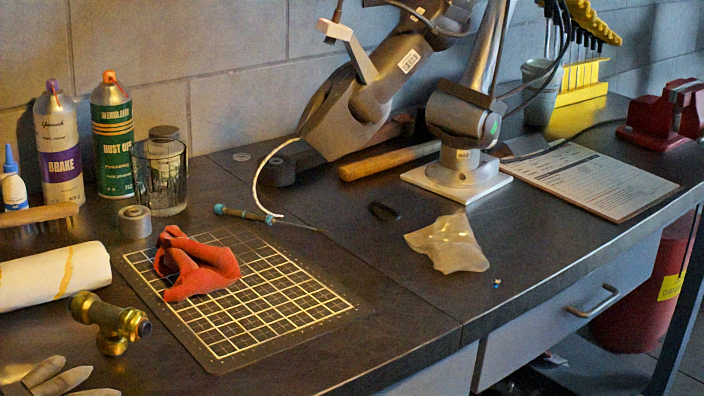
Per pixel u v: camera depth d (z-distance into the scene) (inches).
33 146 43.36
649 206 41.60
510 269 35.57
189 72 48.45
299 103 54.54
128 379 27.26
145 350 29.18
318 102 40.33
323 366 28.49
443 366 33.01
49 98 39.53
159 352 29.11
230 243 38.09
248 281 34.54
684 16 89.38
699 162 48.44
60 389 25.61
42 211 38.11
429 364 30.57
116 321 27.52
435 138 53.36
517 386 62.94
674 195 43.24
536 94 46.33
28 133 42.95
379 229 39.94
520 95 63.66
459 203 42.99
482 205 42.69
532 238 38.63
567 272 35.73
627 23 79.83
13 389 24.75
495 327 32.95
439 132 44.97
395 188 45.07
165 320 31.20
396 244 38.31
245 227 39.84
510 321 33.67
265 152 50.54
